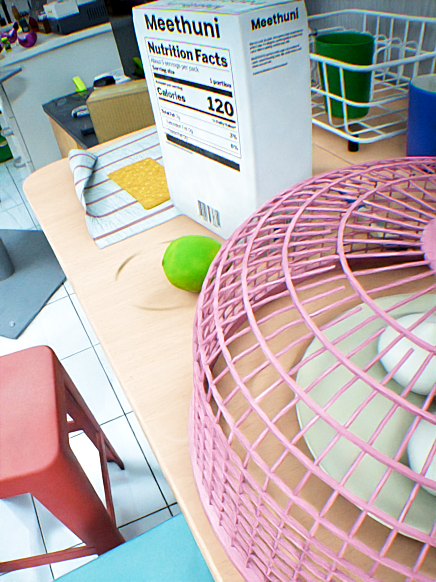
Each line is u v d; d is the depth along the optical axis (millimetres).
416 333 273
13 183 2528
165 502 1097
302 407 291
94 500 808
